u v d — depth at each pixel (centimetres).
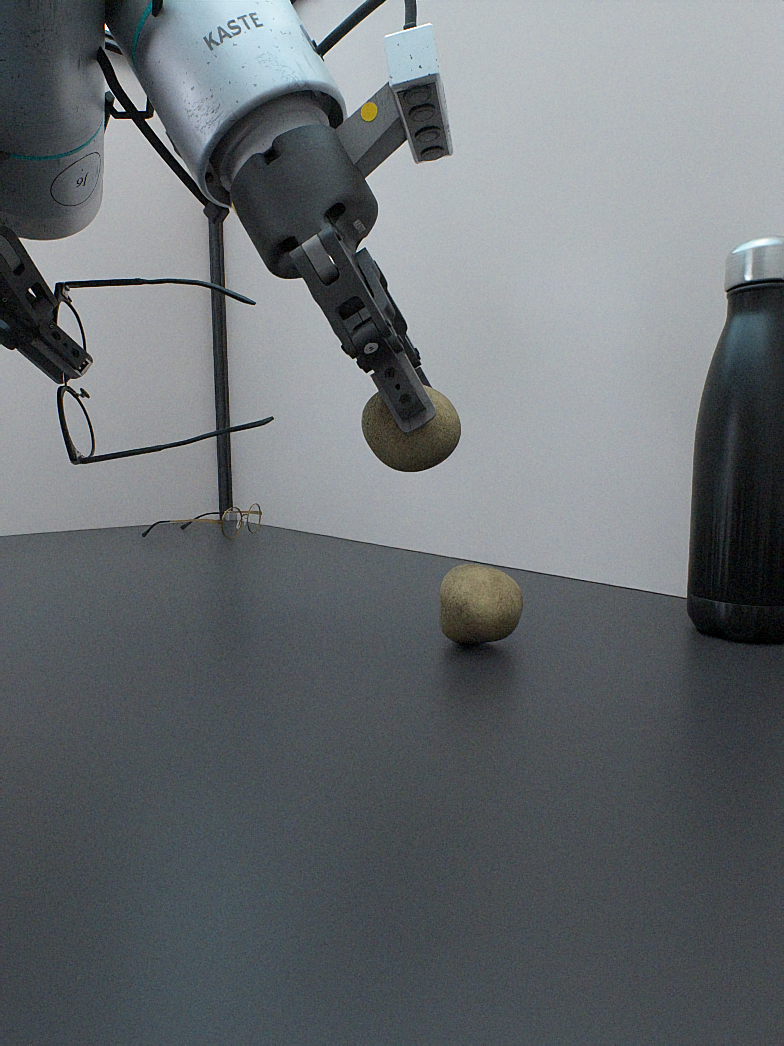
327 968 15.5
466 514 73.9
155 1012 14.3
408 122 34.3
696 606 43.4
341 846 20.4
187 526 111.6
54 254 101.2
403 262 79.0
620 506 58.5
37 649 41.3
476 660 38.5
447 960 15.8
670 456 54.5
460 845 20.4
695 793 23.4
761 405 39.4
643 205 54.6
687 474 53.4
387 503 85.2
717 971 15.4
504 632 39.4
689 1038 13.6
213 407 120.3
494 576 39.9
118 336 108.4
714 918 17.1
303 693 33.4
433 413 33.8
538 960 15.7
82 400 105.6
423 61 30.5
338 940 16.4
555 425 63.4
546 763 25.7
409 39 30.5
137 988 15.0
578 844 20.4
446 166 72.1
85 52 33.8
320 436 96.6
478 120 68.0
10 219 43.0
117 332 108.2
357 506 90.6
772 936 16.5
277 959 15.8
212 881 18.7
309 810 22.4
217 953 16.0
